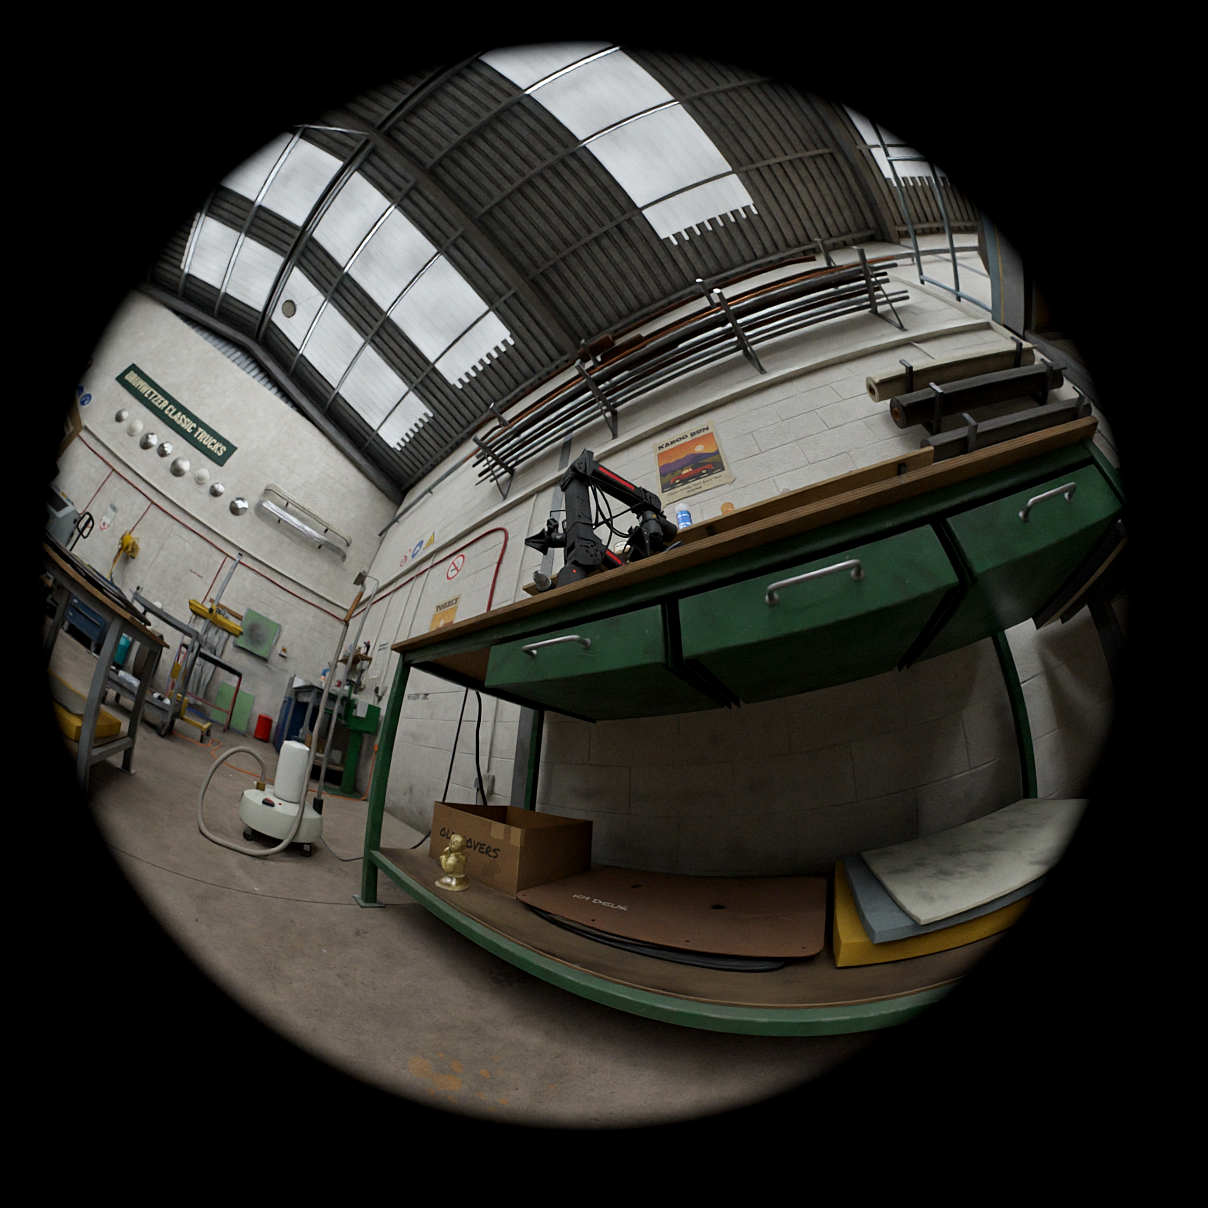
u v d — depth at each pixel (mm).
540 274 3248
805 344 1669
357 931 414
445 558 3166
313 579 4570
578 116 1299
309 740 2475
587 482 847
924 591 290
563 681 623
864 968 148
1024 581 236
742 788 911
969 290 781
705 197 2094
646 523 907
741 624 441
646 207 2279
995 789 367
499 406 4949
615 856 1012
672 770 1085
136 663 1464
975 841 224
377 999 210
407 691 2475
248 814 614
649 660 502
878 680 799
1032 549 182
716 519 1183
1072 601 263
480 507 3284
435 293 3480
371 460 6030
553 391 3018
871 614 338
